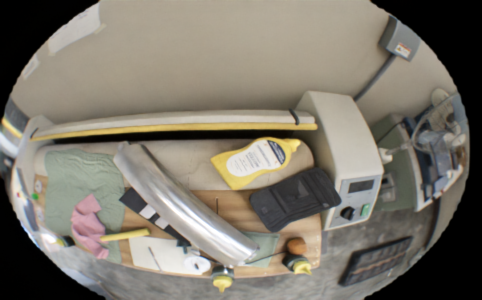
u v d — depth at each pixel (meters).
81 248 0.268
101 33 0.217
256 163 0.341
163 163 0.382
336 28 0.250
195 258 0.304
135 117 0.396
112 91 0.481
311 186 0.357
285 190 0.378
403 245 0.805
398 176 0.579
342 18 0.205
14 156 1.162
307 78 0.476
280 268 0.298
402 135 0.556
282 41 0.330
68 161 0.367
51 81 0.313
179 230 0.261
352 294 0.591
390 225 1.082
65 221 0.305
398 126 0.580
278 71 0.452
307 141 0.476
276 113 0.411
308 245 0.329
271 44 0.344
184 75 0.458
